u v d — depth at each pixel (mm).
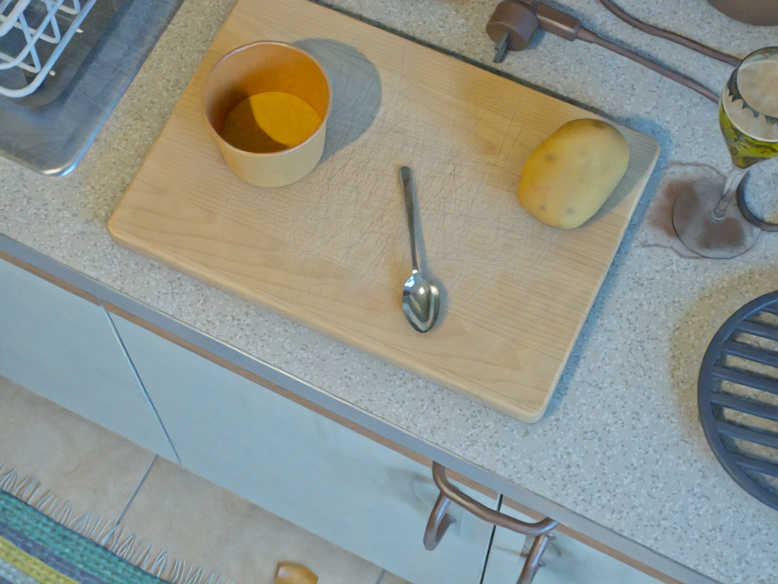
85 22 1277
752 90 1022
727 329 1143
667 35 1252
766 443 1110
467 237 1170
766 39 1255
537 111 1209
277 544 1978
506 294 1152
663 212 1198
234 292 1167
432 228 1173
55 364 1743
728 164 1214
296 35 1239
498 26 1231
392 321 1145
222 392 1481
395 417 1140
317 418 1395
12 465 2023
